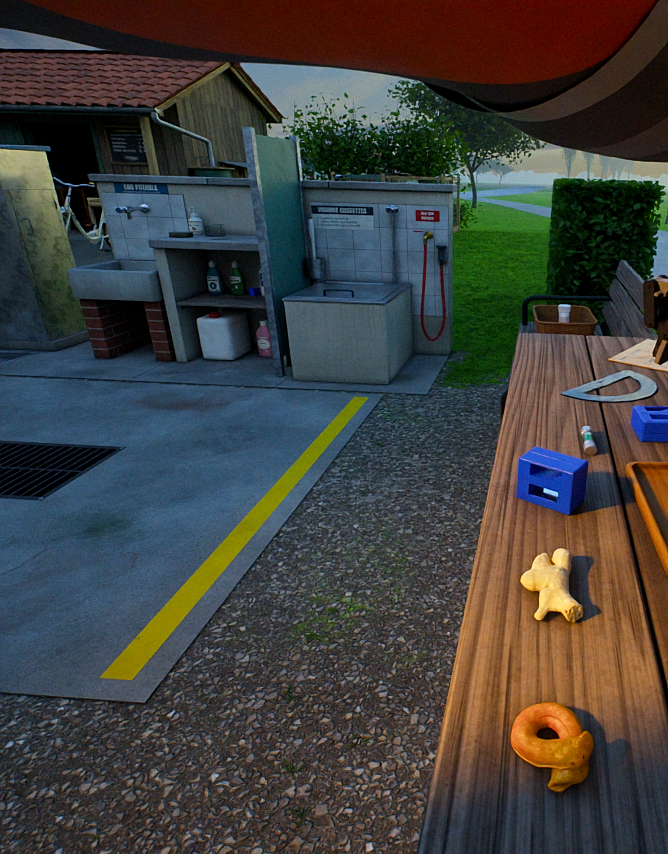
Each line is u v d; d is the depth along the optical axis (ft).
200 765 3.450
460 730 0.970
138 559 5.233
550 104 0.624
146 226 10.838
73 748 3.530
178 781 3.357
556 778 0.876
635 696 1.044
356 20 0.379
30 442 7.393
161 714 3.766
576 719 0.964
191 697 3.893
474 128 96.002
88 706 3.808
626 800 0.868
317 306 9.301
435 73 0.494
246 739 3.616
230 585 4.937
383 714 3.810
